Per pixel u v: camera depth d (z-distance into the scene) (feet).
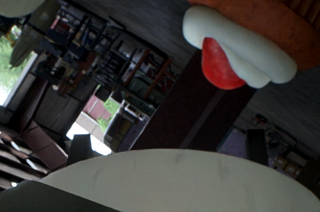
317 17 0.909
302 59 0.946
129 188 0.392
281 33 0.895
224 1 0.907
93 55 44.633
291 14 0.877
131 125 90.736
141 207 0.377
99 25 51.512
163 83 49.851
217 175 0.397
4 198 0.416
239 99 3.773
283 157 48.154
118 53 50.320
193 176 0.395
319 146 32.876
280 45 0.919
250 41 0.913
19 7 2.561
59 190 0.395
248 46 0.915
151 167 0.406
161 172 0.400
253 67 0.960
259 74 0.969
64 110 93.490
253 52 0.919
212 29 0.930
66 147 94.964
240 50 0.923
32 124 85.108
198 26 0.949
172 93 3.821
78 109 95.065
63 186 0.419
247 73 0.963
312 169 37.874
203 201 0.377
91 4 37.783
